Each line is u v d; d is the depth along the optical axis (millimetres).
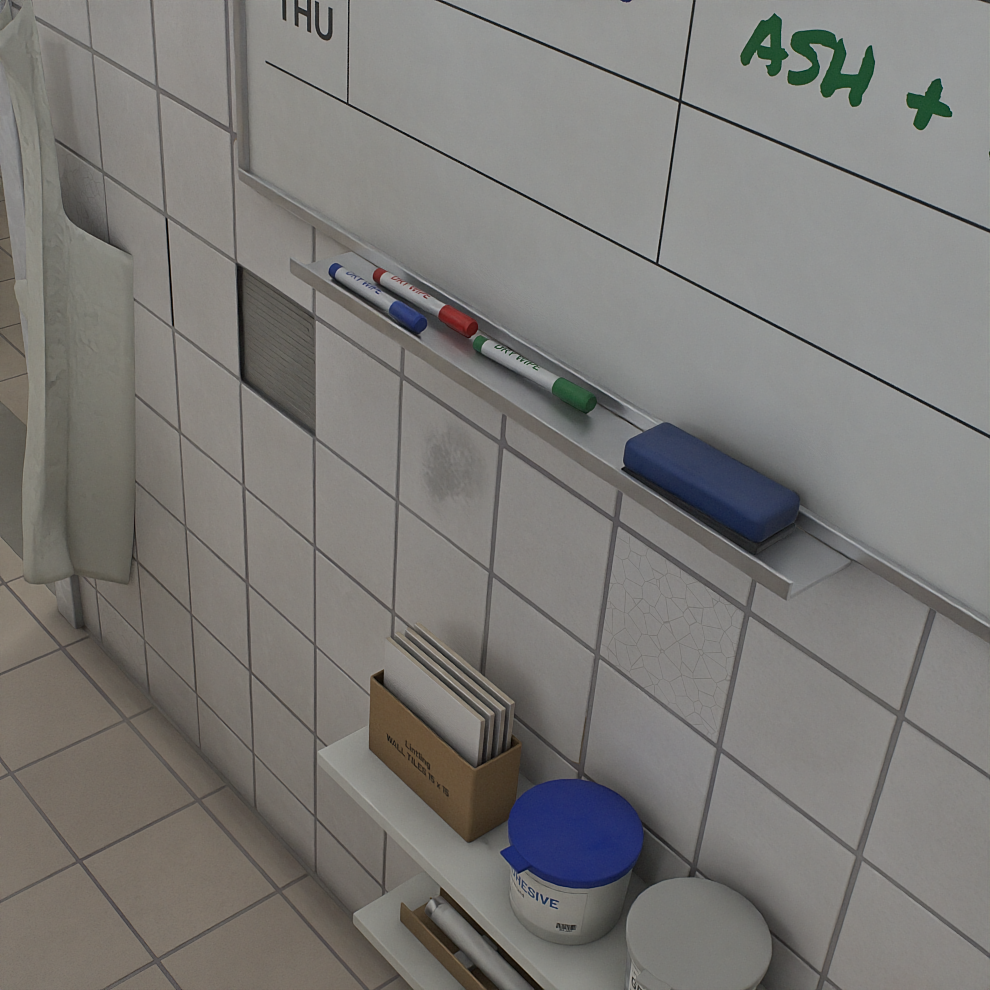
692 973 1204
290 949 1920
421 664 1418
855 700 1111
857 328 978
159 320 1823
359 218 1387
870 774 1125
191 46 1544
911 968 1162
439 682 1399
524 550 1381
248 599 1894
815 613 1113
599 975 1315
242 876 2015
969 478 949
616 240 1128
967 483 951
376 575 1613
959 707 1034
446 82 1222
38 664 2340
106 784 2138
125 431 2000
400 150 1302
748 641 1182
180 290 1750
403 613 1595
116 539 2128
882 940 1177
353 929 1953
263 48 1417
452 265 1299
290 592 1791
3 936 1908
